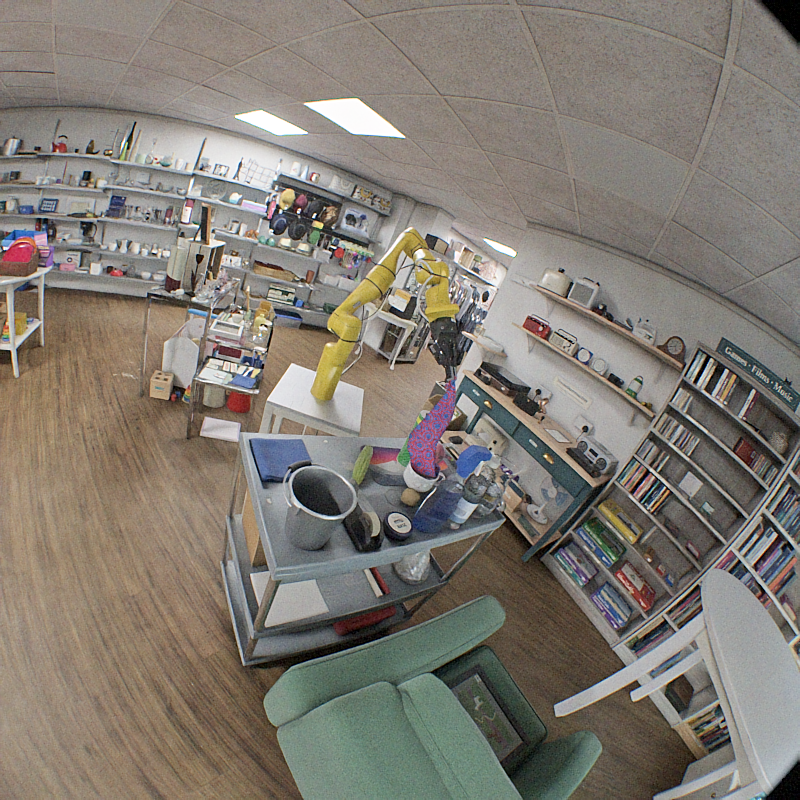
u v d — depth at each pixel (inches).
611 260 78.17
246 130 108.74
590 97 25.31
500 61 27.54
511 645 53.74
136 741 20.06
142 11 20.40
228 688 33.06
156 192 105.64
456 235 211.78
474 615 34.02
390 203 156.43
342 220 156.74
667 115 18.40
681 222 38.69
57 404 61.50
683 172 25.94
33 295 97.27
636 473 62.71
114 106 76.93
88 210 98.98
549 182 61.86
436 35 26.68
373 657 26.18
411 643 28.69
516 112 39.79
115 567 40.52
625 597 64.07
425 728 14.81
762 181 13.24
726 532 42.97
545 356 99.57
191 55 41.40
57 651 23.93
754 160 11.98
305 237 160.31
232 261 140.49
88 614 31.58
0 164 61.35
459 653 30.31
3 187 69.19
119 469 57.23
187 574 46.36
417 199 157.63
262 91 62.86
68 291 113.68
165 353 82.90
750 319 42.20
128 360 90.78
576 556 75.80
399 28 27.32
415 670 26.35
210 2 22.21
